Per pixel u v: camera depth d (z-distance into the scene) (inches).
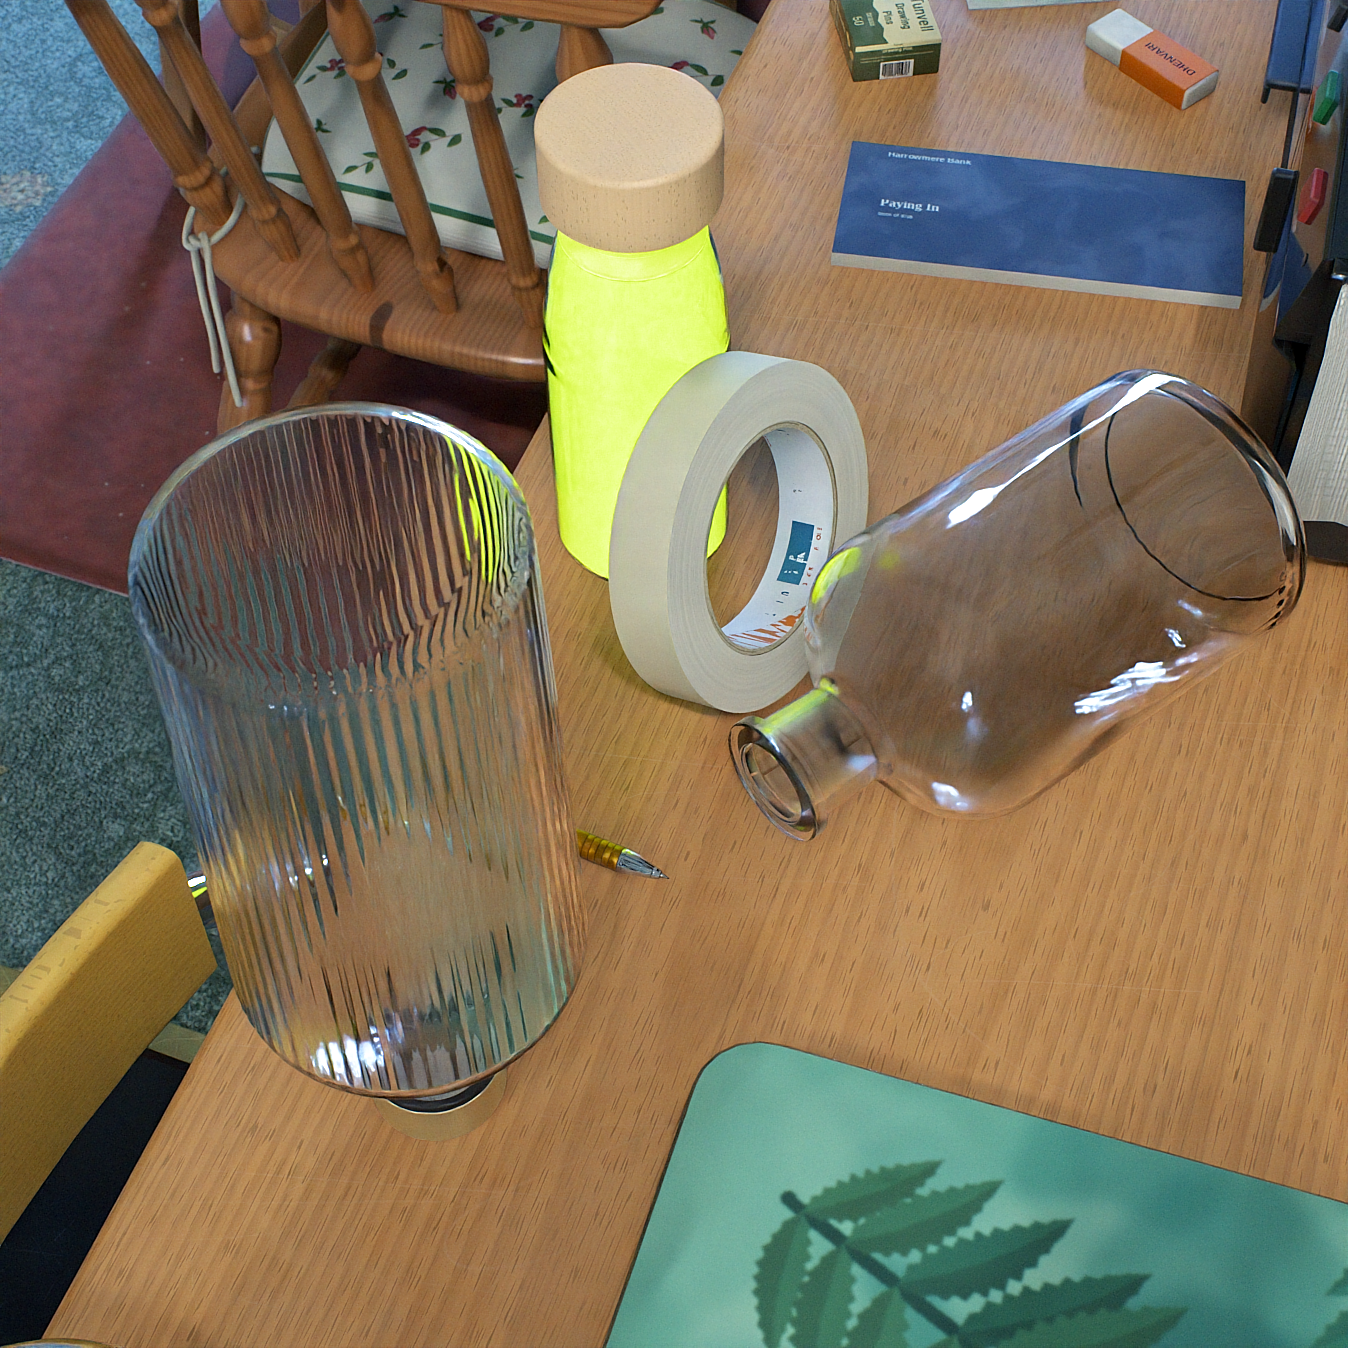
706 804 31.13
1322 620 32.91
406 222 58.51
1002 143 39.33
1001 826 30.85
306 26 70.15
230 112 58.24
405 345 62.58
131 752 75.60
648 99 28.19
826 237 37.96
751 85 40.37
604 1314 26.80
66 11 99.71
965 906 30.09
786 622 31.64
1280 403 30.98
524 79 65.86
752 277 37.40
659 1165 27.93
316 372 76.72
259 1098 28.55
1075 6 41.60
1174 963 29.53
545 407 84.47
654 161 27.48
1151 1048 28.79
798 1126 27.93
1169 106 39.86
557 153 27.60
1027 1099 28.39
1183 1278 26.69
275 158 65.17
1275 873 30.33
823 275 37.41
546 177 27.91
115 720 76.40
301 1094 28.58
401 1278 27.10
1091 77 40.37
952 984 29.39
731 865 30.53
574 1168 27.92
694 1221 27.20
